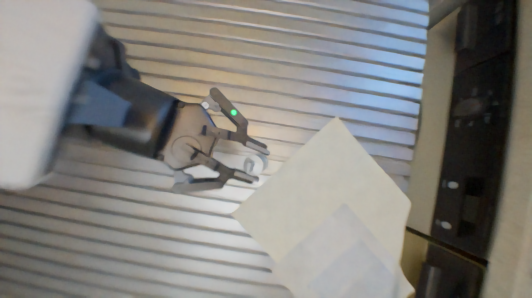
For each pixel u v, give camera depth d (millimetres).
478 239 280
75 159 296
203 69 284
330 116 287
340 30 284
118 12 292
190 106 152
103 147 296
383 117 284
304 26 284
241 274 284
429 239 384
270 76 291
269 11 284
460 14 345
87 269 288
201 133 153
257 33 284
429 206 381
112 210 285
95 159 284
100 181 284
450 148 353
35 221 284
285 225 283
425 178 403
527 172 205
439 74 404
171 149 152
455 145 344
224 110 167
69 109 67
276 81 284
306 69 284
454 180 335
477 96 315
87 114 85
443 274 324
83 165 284
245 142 184
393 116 284
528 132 209
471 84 328
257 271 284
